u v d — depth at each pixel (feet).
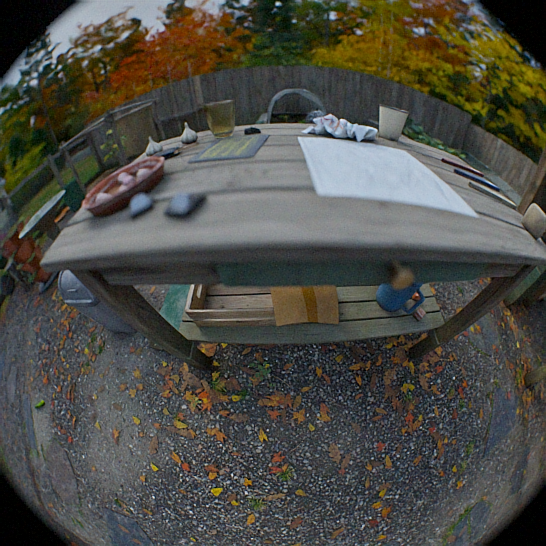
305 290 2.124
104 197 0.767
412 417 2.097
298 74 7.754
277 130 1.467
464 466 1.236
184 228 0.598
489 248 0.529
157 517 1.084
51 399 1.874
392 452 1.832
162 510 1.207
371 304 2.460
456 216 0.654
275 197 0.687
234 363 2.854
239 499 1.552
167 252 0.564
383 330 2.222
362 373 2.676
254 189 0.749
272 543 1.023
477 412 1.803
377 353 2.854
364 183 0.767
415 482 1.401
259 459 1.967
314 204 0.654
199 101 8.821
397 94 7.797
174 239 0.567
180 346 1.963
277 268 0.851
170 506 1.300
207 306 2.483
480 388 2.055
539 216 0.523
